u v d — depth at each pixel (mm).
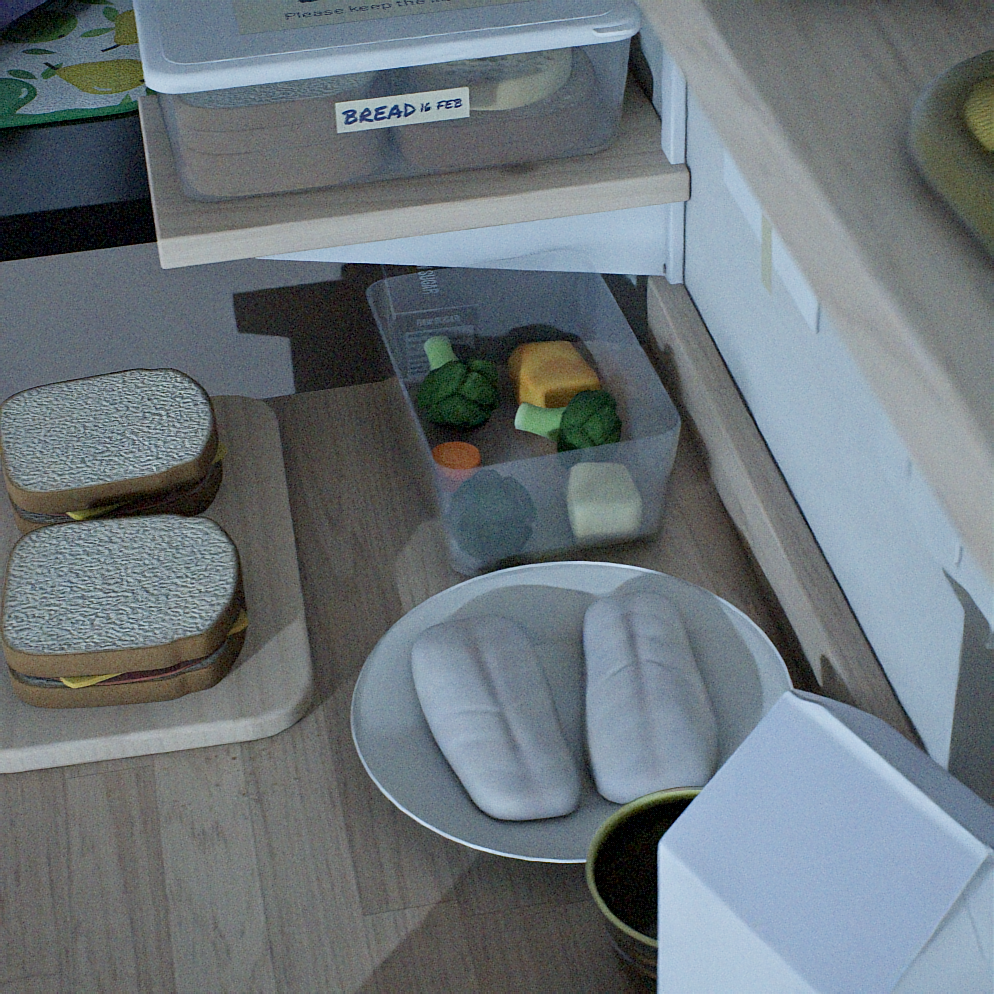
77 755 984
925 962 634
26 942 905
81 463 1097
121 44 1542
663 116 1173
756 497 1057
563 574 1059
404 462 1168
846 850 648
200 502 1111
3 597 1014
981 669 830
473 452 1143
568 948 891
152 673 993
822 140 341
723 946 675
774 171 347
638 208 1195
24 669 987
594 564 1062
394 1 1154
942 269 308
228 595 1009
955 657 858
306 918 910
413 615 1037
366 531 1120
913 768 670
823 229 325
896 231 317
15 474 1092
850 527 973
